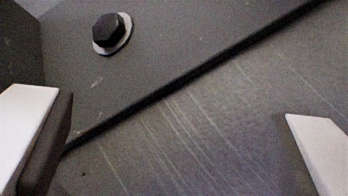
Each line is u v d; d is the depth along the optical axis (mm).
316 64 244
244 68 259
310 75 243
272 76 251
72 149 287
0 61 285
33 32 318
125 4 301
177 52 274
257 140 243
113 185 267
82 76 296
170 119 267
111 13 294
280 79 249
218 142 251
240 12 266
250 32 259
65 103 103
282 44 255
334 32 245
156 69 276
